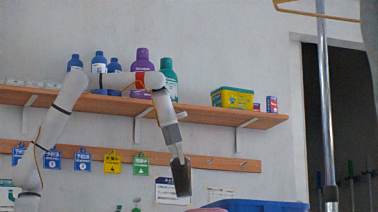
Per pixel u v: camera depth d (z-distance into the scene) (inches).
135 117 141.86
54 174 134.17
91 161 134.87
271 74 155.50
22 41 137.88
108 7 145.76
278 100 154.62
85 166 134.22
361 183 202.94
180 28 150.37
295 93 161.83
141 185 139.57
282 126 153.50
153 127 143.19
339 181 210.02
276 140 152.21
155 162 141.01
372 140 200.37
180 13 151.18
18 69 136.35
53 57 139.30
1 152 131.11
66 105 123.36
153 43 147.41
